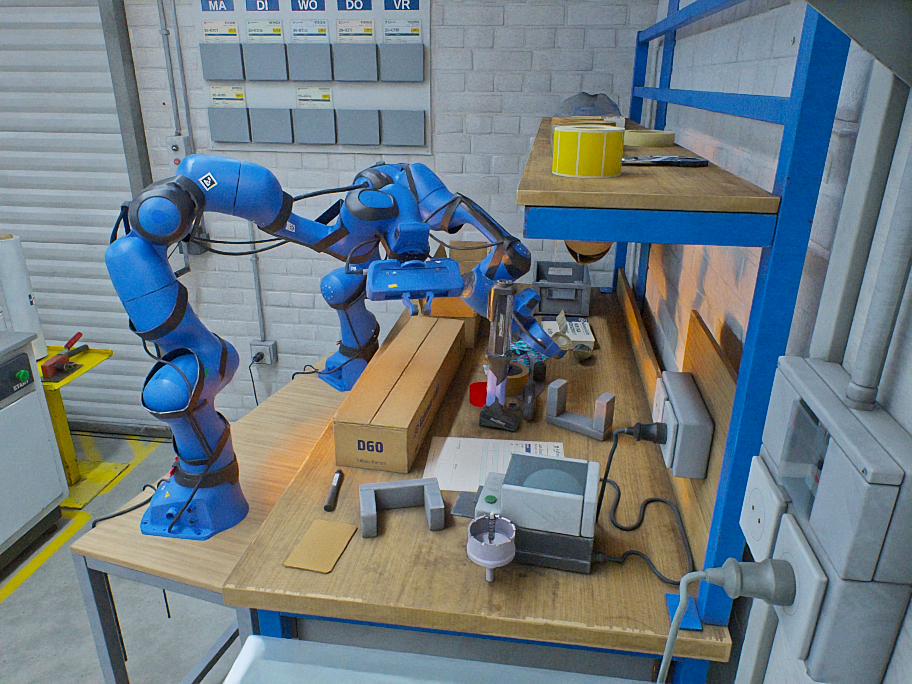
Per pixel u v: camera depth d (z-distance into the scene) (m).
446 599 1.041
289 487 1.323
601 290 2.566
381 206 1.363
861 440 0.484
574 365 1.901
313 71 2.539
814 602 0.508
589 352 1.927
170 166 2.734
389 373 1.576
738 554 0.943
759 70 1.118
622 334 2.136
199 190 1.235
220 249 2.905
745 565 0.553
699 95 1.243
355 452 1.377
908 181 0.467
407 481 1.258
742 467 0.891
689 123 1.672
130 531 1.410
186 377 1.253
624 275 2.419
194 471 1.366
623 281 2.348
